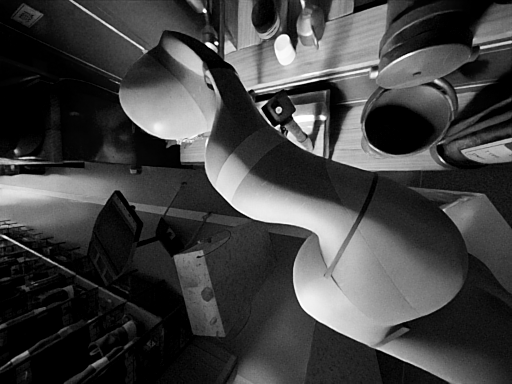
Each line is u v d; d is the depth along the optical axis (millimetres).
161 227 2094
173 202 2162
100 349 1445
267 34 621
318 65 579
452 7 328
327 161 209
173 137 300
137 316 1810
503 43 453
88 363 1685
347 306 188
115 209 1405
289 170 200
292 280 1577
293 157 209
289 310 1604
